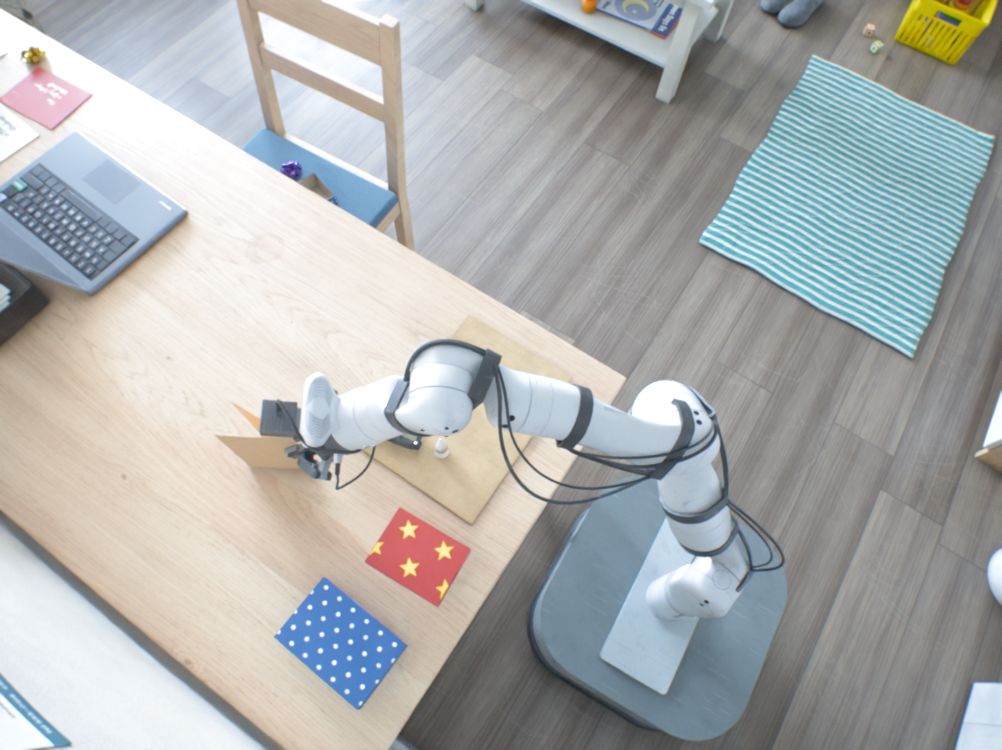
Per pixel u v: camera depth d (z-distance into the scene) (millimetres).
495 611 1629
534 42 2482
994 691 1513
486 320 1127
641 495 1461
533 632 1554
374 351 1094
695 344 1967
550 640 1328
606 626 1343
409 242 1785
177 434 1019
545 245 2093
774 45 2540
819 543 1733
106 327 1091
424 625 920
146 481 986
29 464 989
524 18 2537
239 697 871
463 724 1521
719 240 2113
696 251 2109
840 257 2117
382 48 1270
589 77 2416
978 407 1922
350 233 1190
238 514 973
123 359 1068
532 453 1032
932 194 2248
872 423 1885
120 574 929
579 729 1527
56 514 959
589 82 2405
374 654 857
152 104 1302
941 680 1600
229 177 1232
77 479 983
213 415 1035
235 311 1114
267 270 1150
